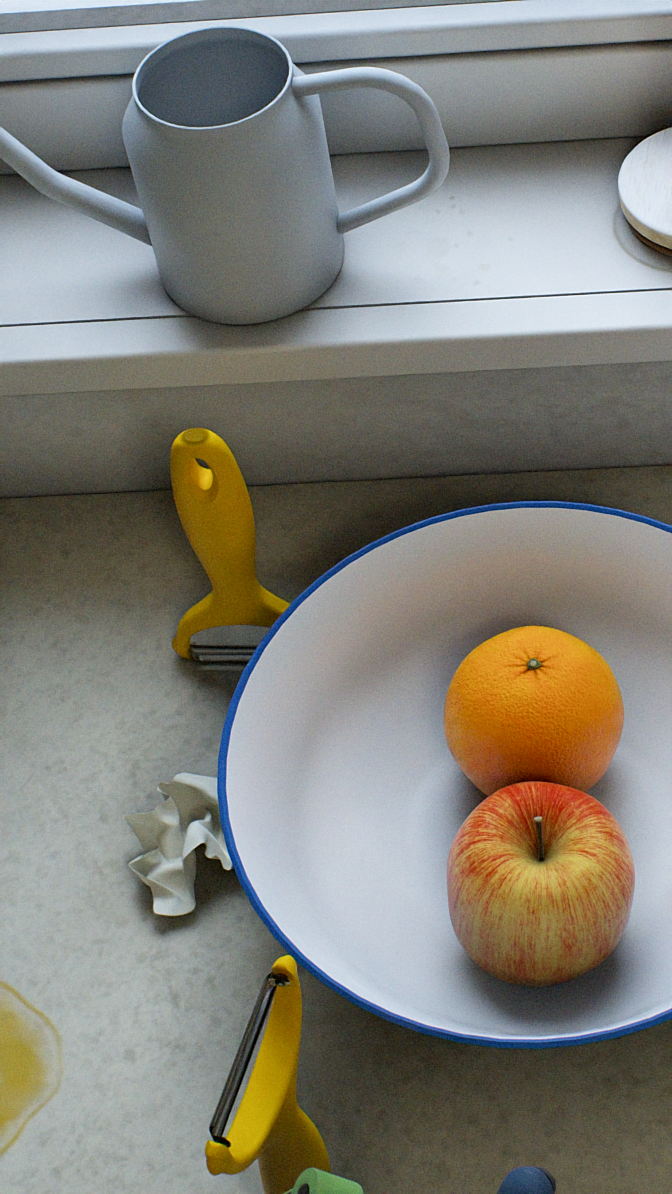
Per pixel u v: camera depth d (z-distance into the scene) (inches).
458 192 37.19
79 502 39.42
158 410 37.73
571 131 37.60
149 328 35.52
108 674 36.68
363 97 36.97
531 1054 31.32
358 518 38.59
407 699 34.80
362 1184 30.20
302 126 33.18
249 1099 26.13
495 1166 30.22
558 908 29.92
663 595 34.24
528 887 30.01
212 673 36.51
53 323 35.87
